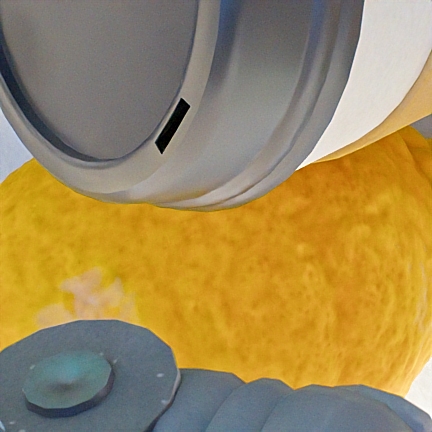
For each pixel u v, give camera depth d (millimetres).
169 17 116
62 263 168
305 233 174
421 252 185
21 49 142
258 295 169
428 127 226
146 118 123
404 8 122
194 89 112
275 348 170
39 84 140
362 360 180
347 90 121
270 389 56
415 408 56
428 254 187
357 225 177
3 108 145
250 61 110
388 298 179
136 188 125
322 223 175
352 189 179
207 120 113
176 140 116
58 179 138
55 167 137
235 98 112
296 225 173
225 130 115
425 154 203
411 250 184
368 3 116
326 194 177
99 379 57
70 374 58
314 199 176
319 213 176
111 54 126
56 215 172
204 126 114
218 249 169
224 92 111
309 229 174
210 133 115
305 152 123
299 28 112
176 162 118
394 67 127
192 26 114
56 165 137
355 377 181
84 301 167
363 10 113
